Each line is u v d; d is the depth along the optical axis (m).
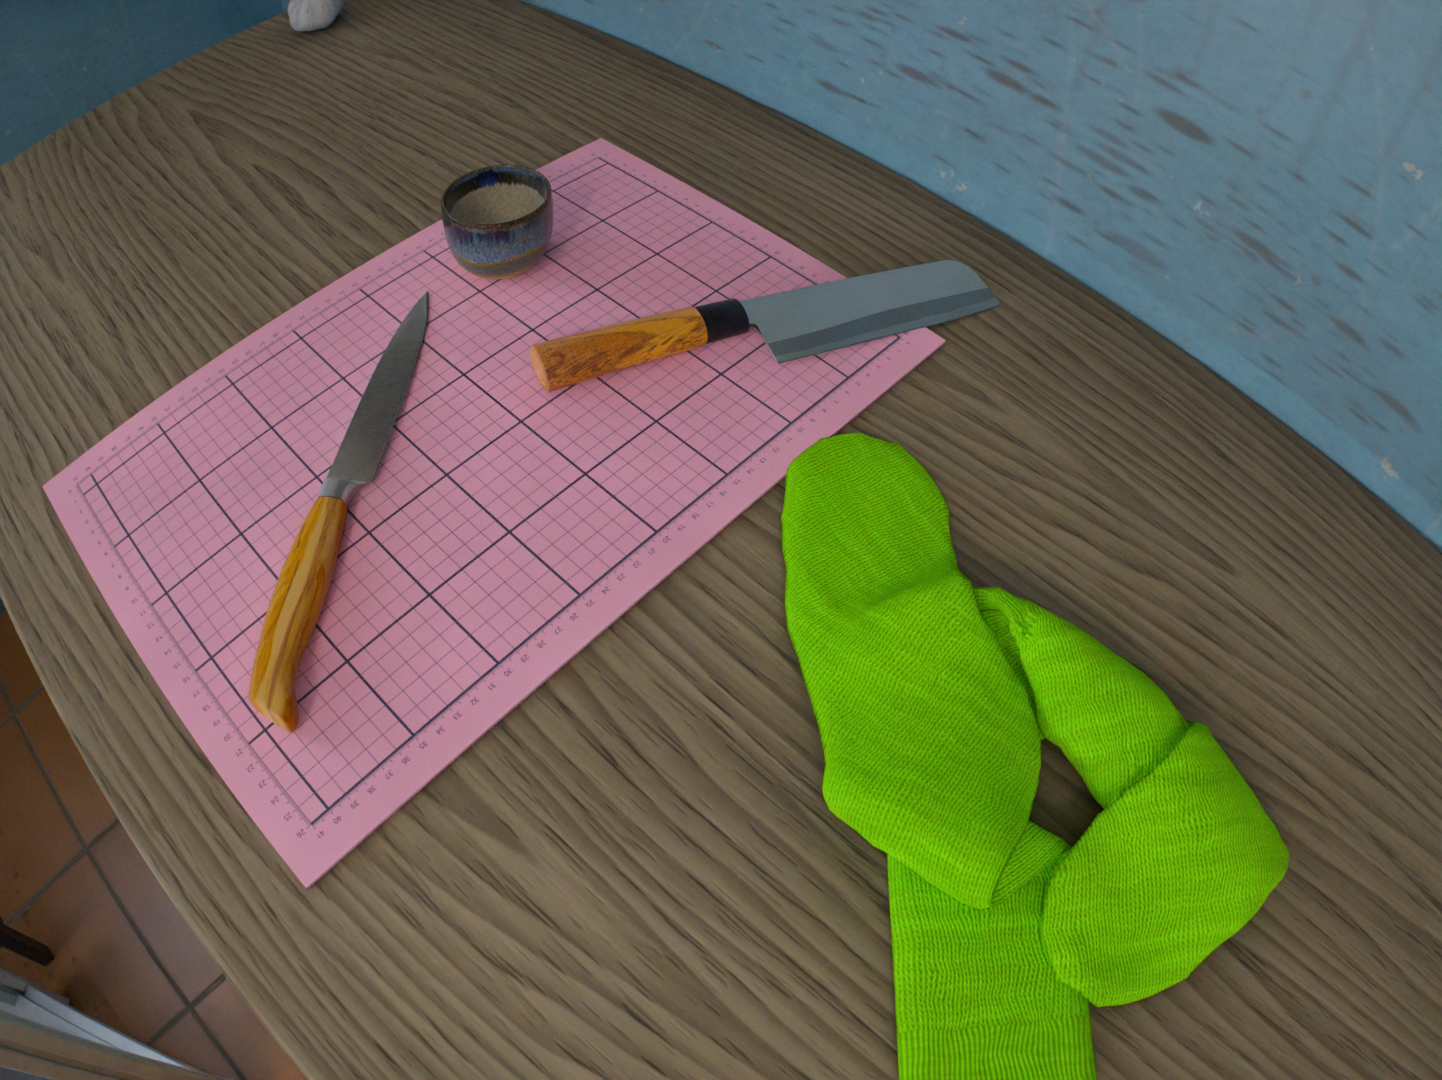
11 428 0.470
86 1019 0.892
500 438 0.490
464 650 0.422
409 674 0.412
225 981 1.079
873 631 0.425
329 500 0.442
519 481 0.476
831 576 0.455
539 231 0.526
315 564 0.418
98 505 0.443
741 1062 0.338
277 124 0.659
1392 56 0.371
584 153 0.642
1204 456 0.539
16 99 0.866
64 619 0.407
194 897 0.345
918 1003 0.349
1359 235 0.454
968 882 0.355
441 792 0.387
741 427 0.508
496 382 0.511
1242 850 0.364
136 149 0.640
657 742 0.410
